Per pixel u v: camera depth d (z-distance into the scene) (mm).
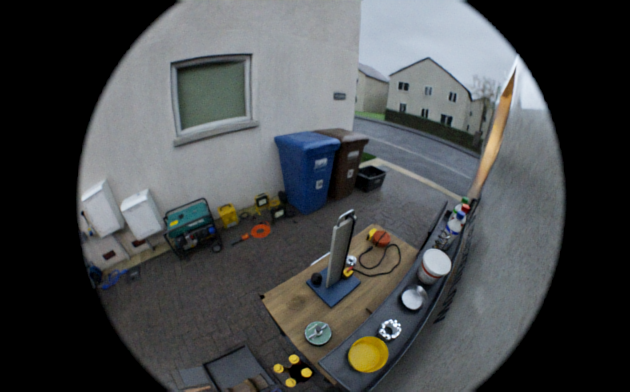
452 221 486
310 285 673
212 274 1515
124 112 809
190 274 1449
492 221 372
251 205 2573
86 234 680
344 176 2580
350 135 2294
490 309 144
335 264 591
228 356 867
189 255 1653
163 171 1458
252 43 1416
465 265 428
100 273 808
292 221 2338
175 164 1542
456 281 420
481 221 508
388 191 3169
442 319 304
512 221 235
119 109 739
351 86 2749
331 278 635
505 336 74
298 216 2434
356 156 2515
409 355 299
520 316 71
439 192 3297
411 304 362
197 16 776
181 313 1057
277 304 604
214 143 1789
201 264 1588
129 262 1267
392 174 3857
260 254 1830
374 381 202
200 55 1125
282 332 938
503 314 109
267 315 1260
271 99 2006
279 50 1675
